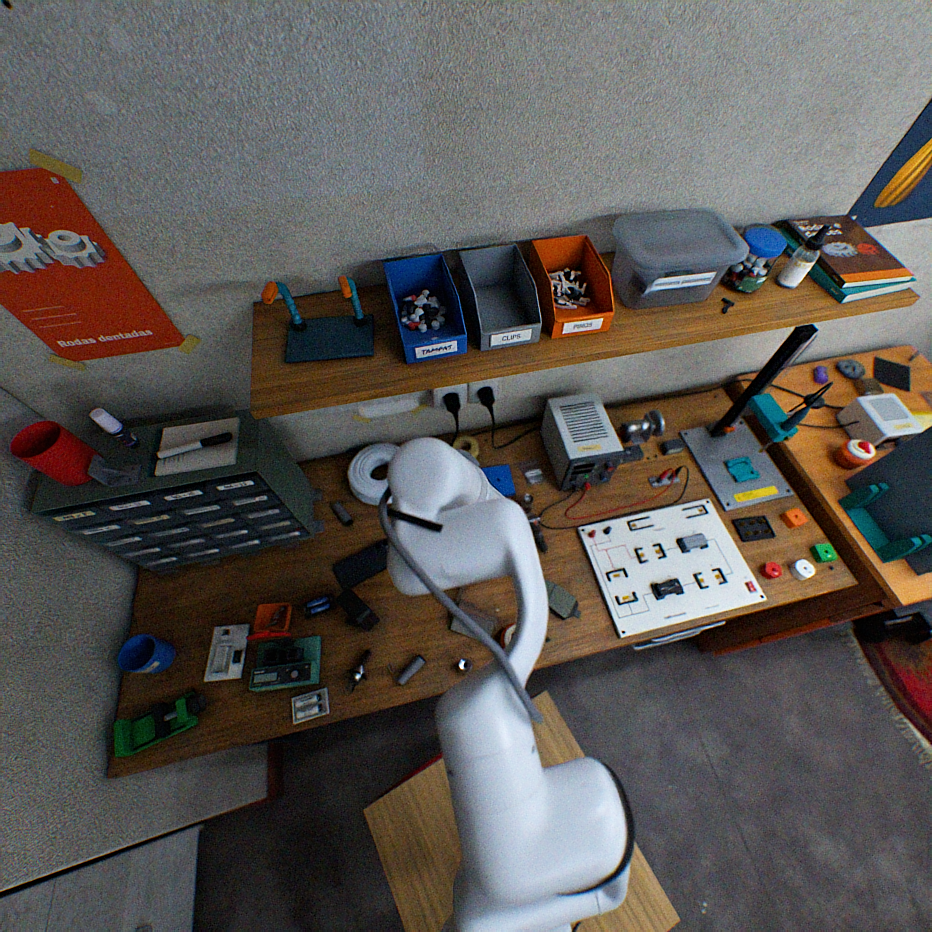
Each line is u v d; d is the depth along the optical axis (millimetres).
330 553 1050
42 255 627
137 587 1005
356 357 695
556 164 688
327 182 635
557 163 687
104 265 657
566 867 340
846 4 597
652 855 1456
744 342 1200
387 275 693
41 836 700
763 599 983
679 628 965
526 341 708
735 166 759
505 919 397
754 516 1096
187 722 856
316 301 764
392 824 888
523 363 691
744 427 1236
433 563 386
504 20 531
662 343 723
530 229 771
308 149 596
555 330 704
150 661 858
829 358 1376
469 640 950
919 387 1267
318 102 556
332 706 883
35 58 470
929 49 671
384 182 653
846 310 763
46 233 605
